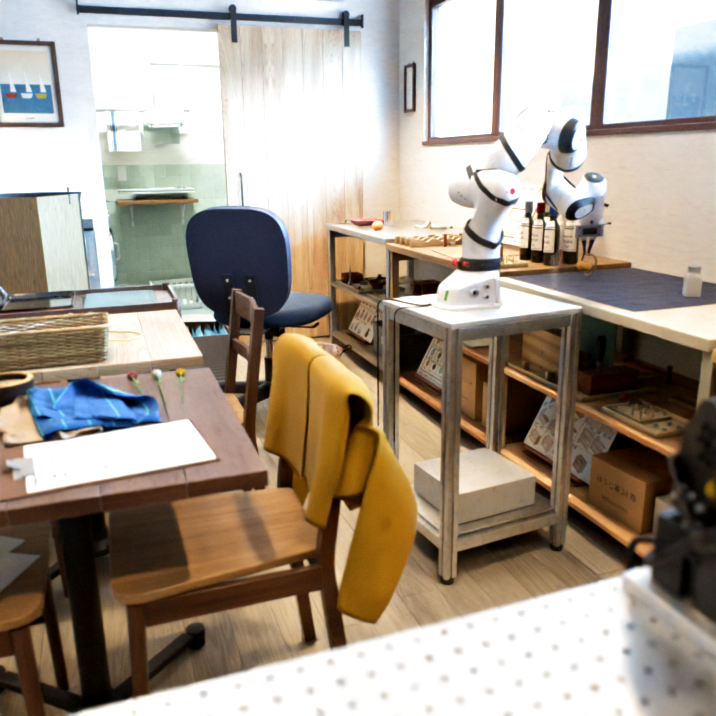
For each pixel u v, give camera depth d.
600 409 2.277
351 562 1.372
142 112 5.837
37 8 4.084
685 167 2.596
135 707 0.530
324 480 1.358
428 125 4.595
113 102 5.863
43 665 1.804
